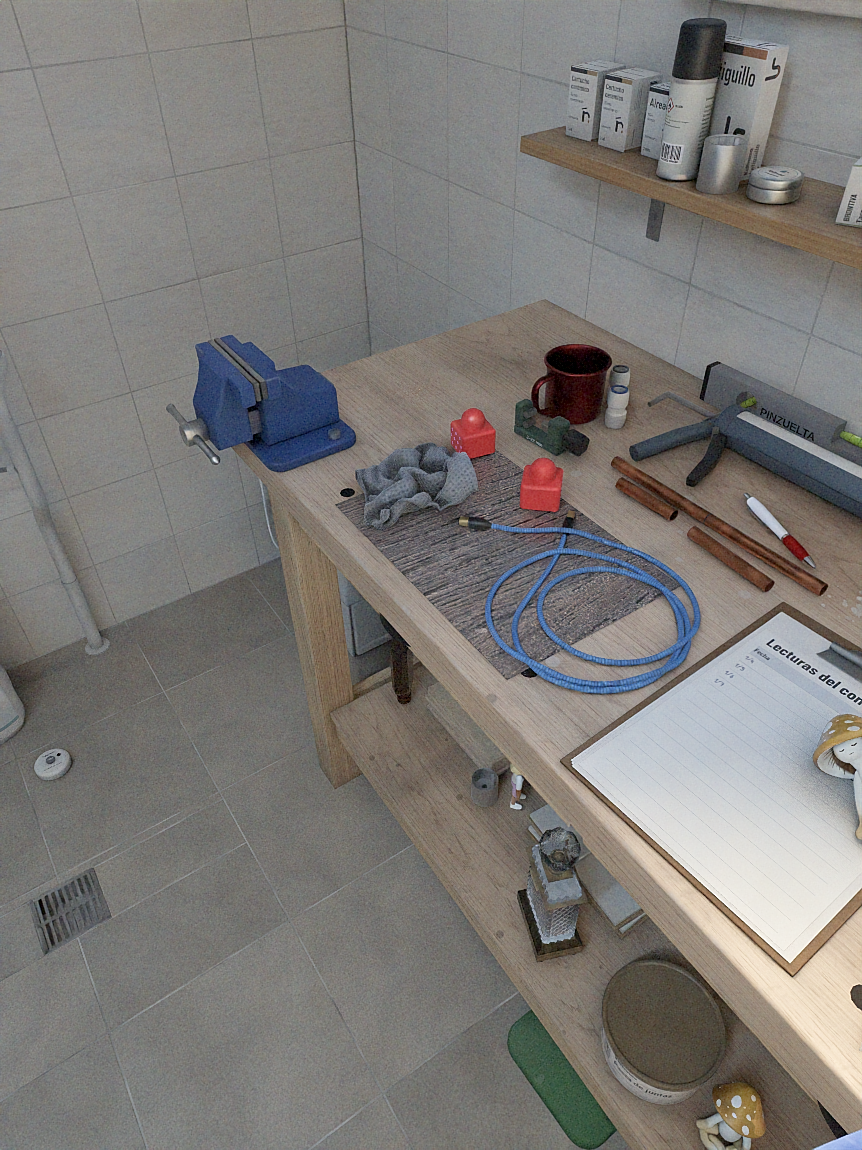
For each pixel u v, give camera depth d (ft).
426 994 4.682
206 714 6.226
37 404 5.616
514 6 4.111
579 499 3.297
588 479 3.397
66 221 5.110
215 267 5.769
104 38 4.723
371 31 5.177
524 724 2.470
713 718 2.450
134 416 6.041
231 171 5.482
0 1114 4.331
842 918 2.004
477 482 3.163
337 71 5.511
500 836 4.501
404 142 5.327
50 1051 4.538
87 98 4.830
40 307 5.295
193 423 3.436
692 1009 3.570
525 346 4.294
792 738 2.390
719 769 2.318
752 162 3.108
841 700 2.488
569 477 3.411
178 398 6.154
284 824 5.509
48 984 4.799
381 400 3.927
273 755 5.927
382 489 3.249
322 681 4.973
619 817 2.230
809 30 2.992
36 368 5.484
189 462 6.503
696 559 3.005
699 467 3.318
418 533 3.159
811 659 2.612
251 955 4.875
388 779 4.793
